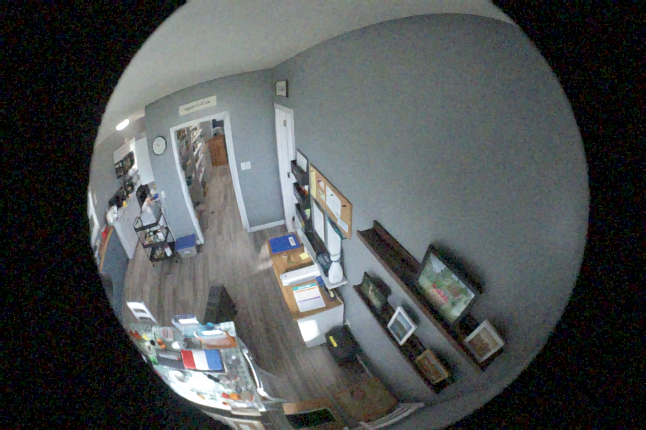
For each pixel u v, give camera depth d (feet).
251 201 11.367
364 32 2.329
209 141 19.936
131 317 4.611
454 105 1.602
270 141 10.351
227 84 7.969
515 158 1.177
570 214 0.677
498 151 1.321
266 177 11.146
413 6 1.203
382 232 3.190
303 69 4.813
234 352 3.928
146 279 7.544
